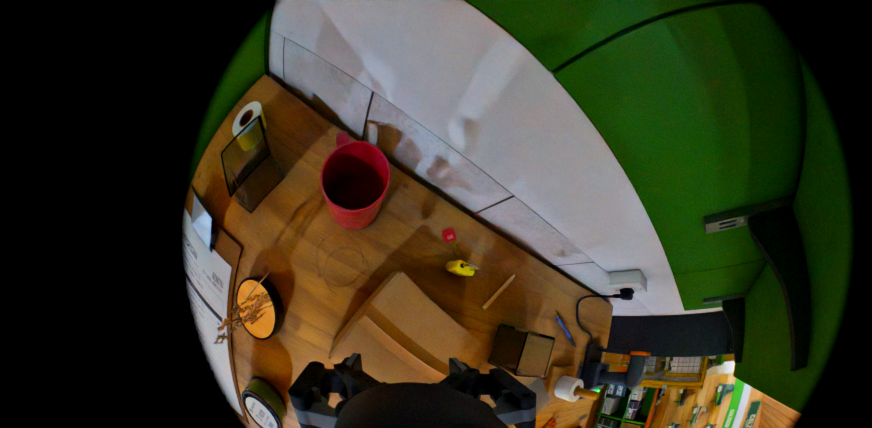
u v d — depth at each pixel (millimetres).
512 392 100
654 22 69
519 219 370
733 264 270
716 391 1233
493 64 143
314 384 51
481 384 127
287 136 152
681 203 208
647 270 416
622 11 71
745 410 678
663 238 282
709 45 58
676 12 53
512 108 183
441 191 352
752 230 147
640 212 263
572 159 222
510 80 155
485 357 334
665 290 500
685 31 61
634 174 200
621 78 119
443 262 320
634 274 421
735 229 199
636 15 69
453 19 105
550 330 459
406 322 215
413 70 154
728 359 558
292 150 162
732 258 256
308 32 67
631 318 905
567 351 490
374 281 241
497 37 119
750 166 117
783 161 80
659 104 124
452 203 381
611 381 463
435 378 218
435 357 228
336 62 129
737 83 67
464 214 362
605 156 204
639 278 408
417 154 276
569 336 490
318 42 90
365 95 183
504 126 205
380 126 233
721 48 53
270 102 109
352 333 166
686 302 531
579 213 307
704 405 1239
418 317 228
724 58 59
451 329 254
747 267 259
